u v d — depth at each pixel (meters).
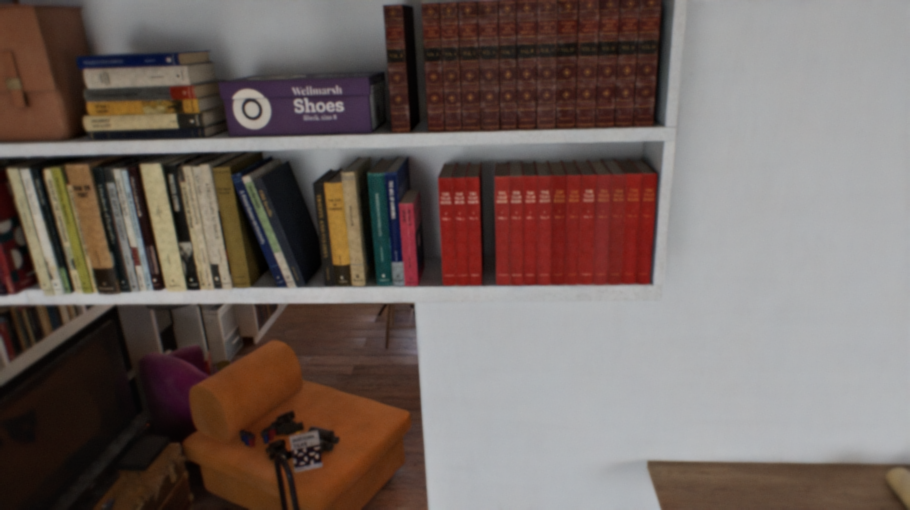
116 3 1.305
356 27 1.289
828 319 1.439
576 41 1.114
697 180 1.350
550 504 1.674
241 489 3.485
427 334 1.523
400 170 1.257
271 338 5.664
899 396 1.494
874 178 1.323
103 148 1.228
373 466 3.536
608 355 1.509
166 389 3.766
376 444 3.464
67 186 1.240
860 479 1.510
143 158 1.332
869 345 1.454
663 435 1.576
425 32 1.124
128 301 1.342
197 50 1.327
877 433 1.533
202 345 4.922
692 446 1.581
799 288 1.418
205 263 1.288
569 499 1.664
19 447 2.671
